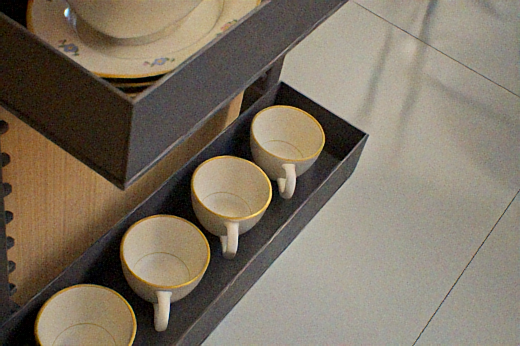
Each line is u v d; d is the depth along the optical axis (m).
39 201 0.771
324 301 1.187
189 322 0.815
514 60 1.657
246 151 0.981
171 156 0.979
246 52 0.503
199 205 0.840
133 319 0.737
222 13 0.515
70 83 0.433
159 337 0.798
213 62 0.468
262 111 0.944
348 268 1.234
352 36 1.610
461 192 1.385
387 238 1.288
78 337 0.770
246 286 0.839
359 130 0.956
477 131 1.495
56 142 0.472
